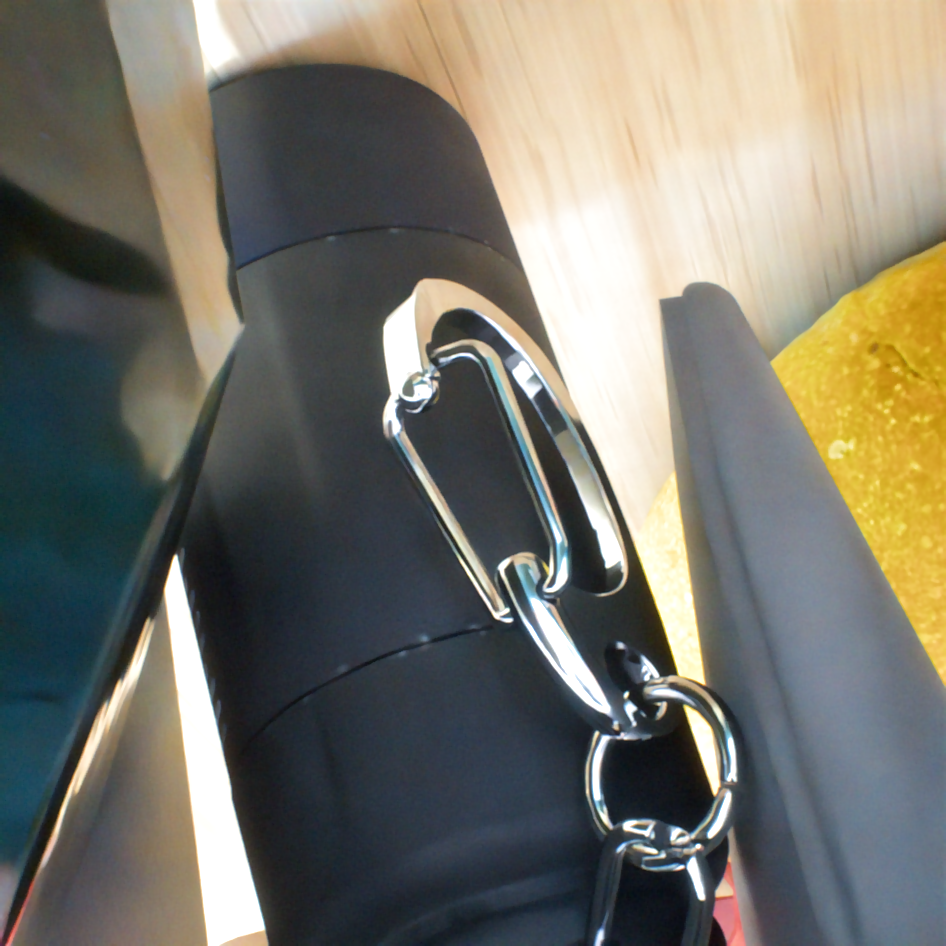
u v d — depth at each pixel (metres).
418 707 0.084
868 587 0.076
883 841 0.068
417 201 0.099
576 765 0.083
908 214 0.129
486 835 0.081
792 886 0.073
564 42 0.108
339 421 0.091
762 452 0.082
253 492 0.092
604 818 0.081
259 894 0.089
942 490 0.119
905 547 0.120
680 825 0.085
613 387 0.136
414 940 0.083
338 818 0.084
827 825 0.069
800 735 0.072
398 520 0.089
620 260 0.125
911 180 0.126
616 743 0.081
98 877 0.081
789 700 0.073
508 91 0.110
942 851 0.068
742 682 0.077
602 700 0.080
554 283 0.125
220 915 0.191
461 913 0.082
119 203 0.052
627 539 0.087
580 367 0.133
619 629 0.083
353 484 0.090
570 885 0.083
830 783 0.070
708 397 0.085
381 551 0.088
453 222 0.099
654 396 0.138
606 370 0.134
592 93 0.111
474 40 0.106
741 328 0.087
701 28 0.110
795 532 0.078
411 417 0.091
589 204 0.119
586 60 0.109
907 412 0.120
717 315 0.088
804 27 0.112
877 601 0.076
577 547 0.091
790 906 0.074
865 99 0.118
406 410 0.091
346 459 0.090
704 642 0.092
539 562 0.081
